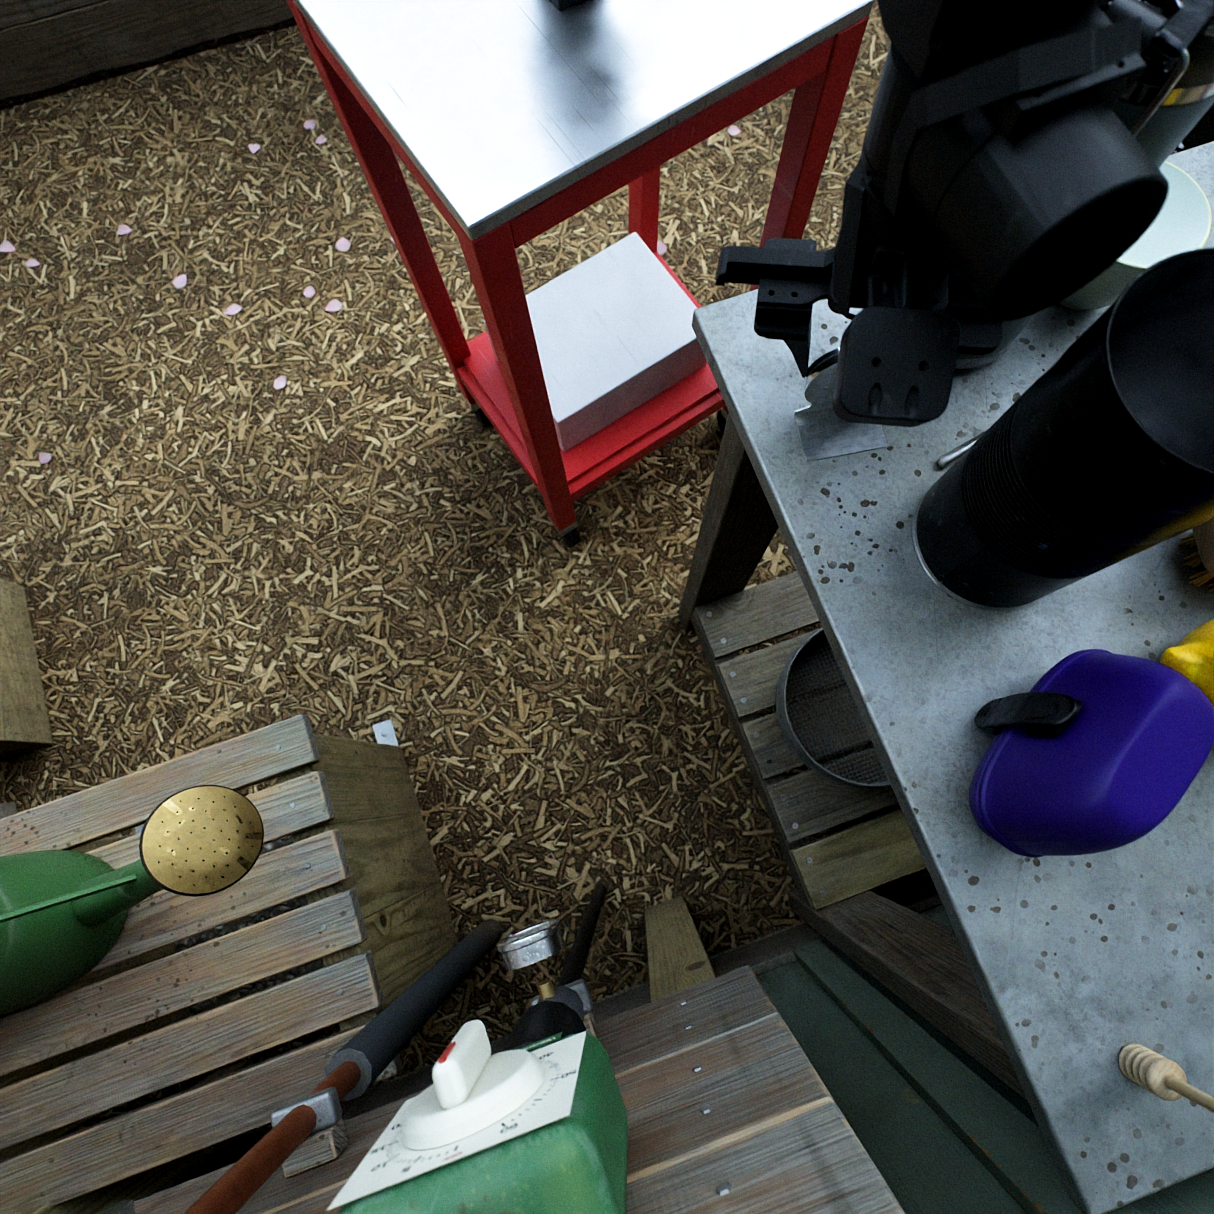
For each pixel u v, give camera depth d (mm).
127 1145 788
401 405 1442
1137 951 414
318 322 1485
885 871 1052
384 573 1367
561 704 1310
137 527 1393
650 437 1196
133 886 669
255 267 1515
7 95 1589
